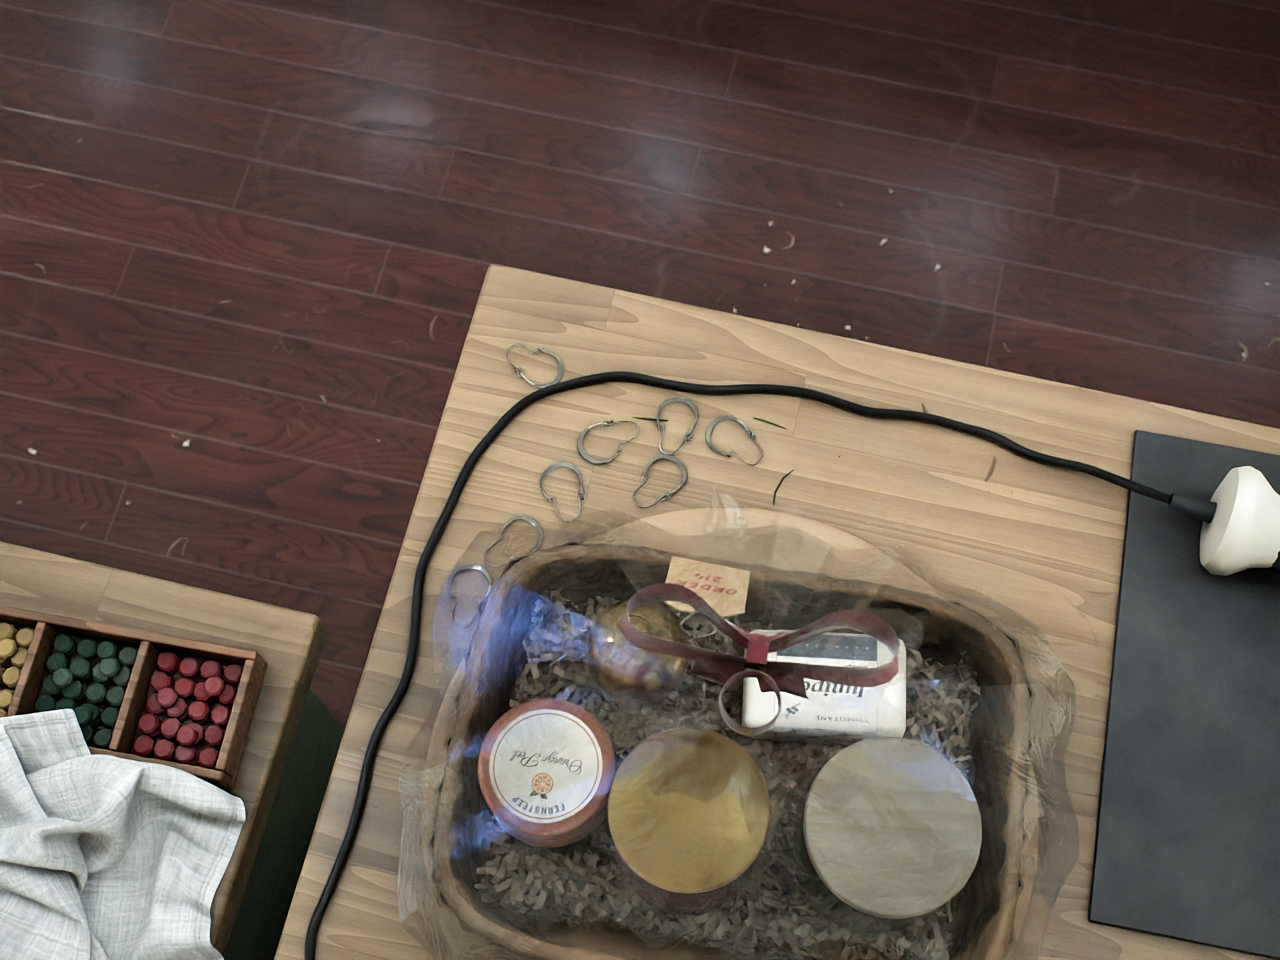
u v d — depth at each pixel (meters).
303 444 2.002
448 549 0.999
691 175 2.145
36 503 1.973
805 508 1.009
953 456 1.022
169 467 1.991
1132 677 0.964
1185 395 2.025
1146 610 0.980
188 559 1.946
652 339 1.053
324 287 2.084
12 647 1.003
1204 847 0.927
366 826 0.936
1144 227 2.115
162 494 1.978
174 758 0.991
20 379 2.036
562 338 1.053
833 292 2.080
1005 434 1.028
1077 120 2.177
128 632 1.001
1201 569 0.990
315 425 2.012
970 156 2.156
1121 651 0.970
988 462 1.020
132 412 2.019
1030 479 1.016
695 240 2.109
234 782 0.994
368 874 0.926
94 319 2.067
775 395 1.038
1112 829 0.931
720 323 1.057
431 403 2.022
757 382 1.041
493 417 1.033
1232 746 0.949
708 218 2.121
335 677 1.892
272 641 1.029
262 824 1.010
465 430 1.029
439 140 2.166
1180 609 0.980
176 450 1.999
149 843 0.980
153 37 2.229
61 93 2.195
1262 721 0.954
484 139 2.167
